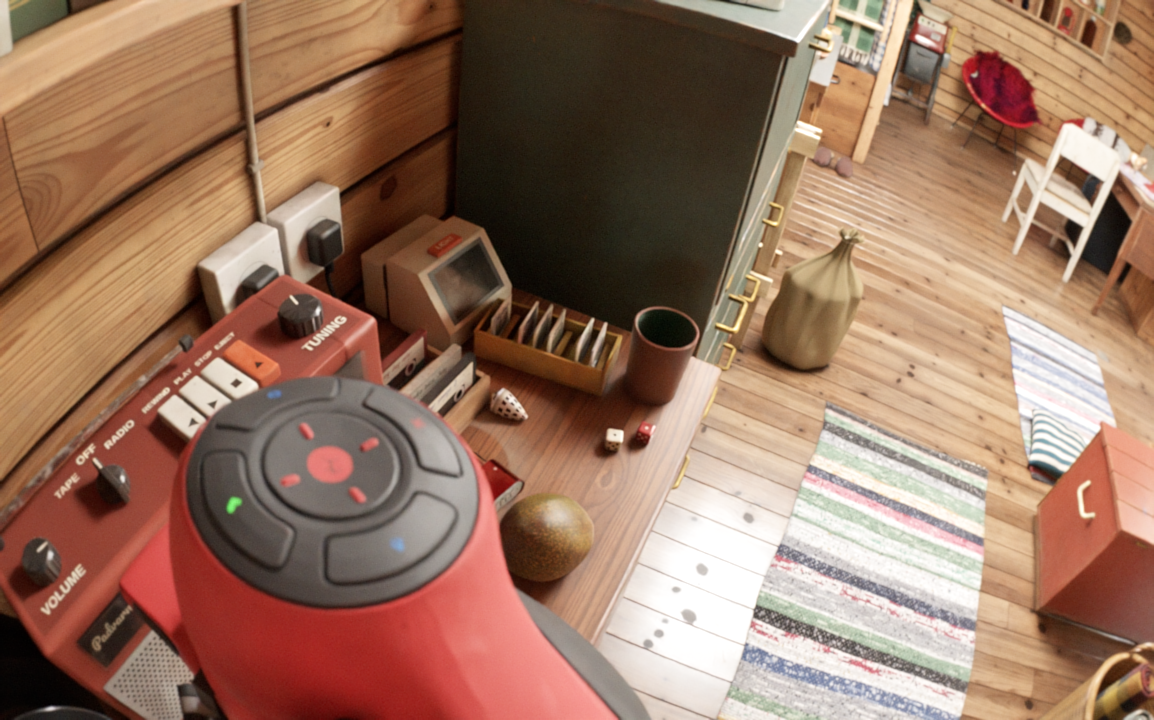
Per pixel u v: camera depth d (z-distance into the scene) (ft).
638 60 2.186
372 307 2.493
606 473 2.085
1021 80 12.362
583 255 2.836
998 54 12.607
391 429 0.484
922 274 8.111
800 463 5.405
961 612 4.324
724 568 4.580
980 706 3.685
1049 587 4.209
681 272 2.673
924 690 3.817
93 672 0.899
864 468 5.404
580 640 0.603
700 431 5.554
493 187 2.816
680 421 2.285
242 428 0.436
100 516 1.011
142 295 1.519
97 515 1.011
